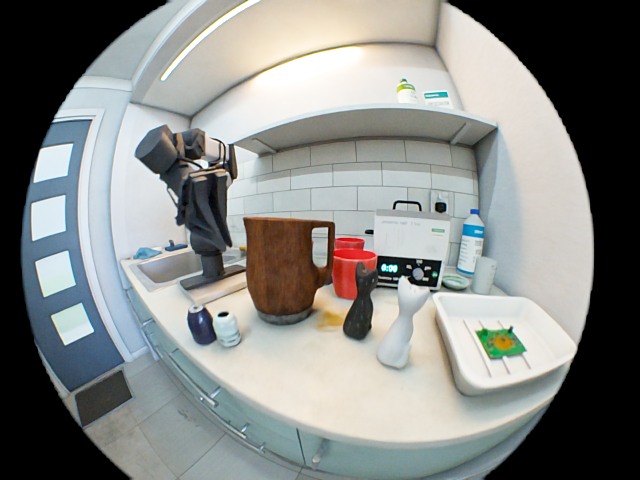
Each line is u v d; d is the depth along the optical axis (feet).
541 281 0.337
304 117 1.397
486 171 1.023
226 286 1.183
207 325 0.630
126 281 2.257
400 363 0.482
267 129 1.602
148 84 1.088
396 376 0.462
